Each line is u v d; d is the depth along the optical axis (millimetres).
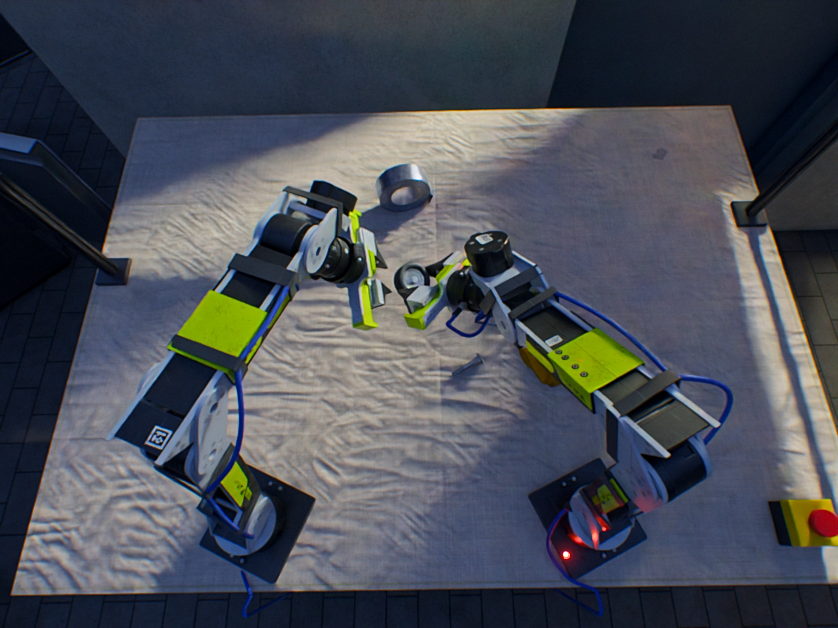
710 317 982
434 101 1404
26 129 2351
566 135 1160
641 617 1562
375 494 865
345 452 892
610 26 1424
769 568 813
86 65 1272
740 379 934
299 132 1174
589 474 858
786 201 1892
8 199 780
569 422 908
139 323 993
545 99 1405
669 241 1049
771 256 1032
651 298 999
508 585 809
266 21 1169
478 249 671
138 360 964
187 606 1590
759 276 1015
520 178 1115
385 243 1056
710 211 1075
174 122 1190
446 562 823
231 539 745
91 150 2298
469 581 812
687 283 1011
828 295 1973
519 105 1424
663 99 1680
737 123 1790
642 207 1082
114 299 1014
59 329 1960
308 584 813
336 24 1180
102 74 1299
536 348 591
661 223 1066
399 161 1137
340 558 827
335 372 949
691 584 806
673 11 1385
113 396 937
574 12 1382
